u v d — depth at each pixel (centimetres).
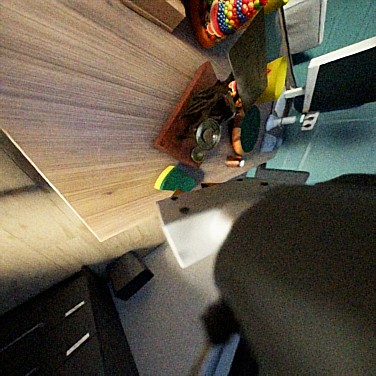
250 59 14.8
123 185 18.4
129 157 17.8
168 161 23.4
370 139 87.2
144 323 77.7
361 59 39.8
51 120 11.4
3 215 51.3
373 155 89.5
